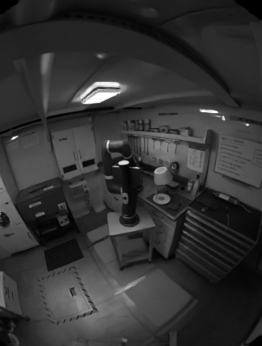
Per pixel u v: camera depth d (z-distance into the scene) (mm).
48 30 65
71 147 1800
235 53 122
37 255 1522
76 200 2431
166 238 1311
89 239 1935
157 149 1777
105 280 1272
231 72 240
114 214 1330
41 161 1814
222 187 1122
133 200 1107
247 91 349
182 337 427
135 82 552
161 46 164
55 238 1919
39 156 1769
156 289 1105
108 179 1150
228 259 723
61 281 1188
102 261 1550
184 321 626
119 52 195
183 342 354
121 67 348
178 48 190
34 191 1567
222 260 797
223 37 86
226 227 757
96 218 2418
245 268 919
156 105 1509
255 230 608
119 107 1434
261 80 171
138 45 166
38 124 1552
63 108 978
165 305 885
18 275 1064
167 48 170
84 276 1311
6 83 186
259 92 284
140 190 1556
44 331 399
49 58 176
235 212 860
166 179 1142
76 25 78
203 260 1027
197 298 857
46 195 1551
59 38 97
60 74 303
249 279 731
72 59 228
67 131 1681
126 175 990
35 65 154
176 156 1553
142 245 1444
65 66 258
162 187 1579
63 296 983
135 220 1196
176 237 1286
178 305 846
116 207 2331
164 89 702
